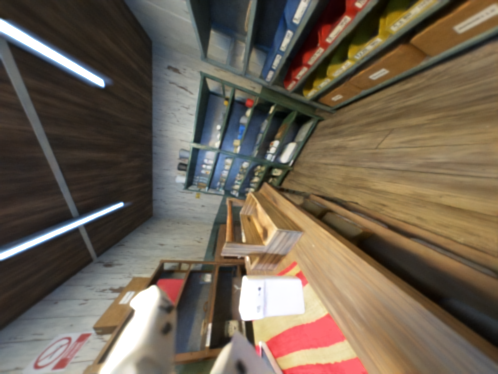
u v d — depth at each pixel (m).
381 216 0.671
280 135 1.764
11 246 0.803
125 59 1.137
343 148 1.180
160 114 1.699
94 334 0.993
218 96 1.651
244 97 1.692
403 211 0.677
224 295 1.484
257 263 0.352
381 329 0.151
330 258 0.235
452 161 0.579
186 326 1.154
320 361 0.198
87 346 0.933
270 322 0.330
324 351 0.197
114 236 1.742
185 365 0.951
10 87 0.645
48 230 0.965
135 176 1.761
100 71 0.987
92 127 1.058
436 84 0.713
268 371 0.051
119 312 0.983
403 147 0.764
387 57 0.741
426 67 0.780
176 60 1.434
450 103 0.640
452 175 0.567
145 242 1.969
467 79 0.613
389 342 0.142
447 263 0.293
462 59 0.649
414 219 0.632
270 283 0.257
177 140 1.900
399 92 0.880
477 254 0.409
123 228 1.873
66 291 1.201
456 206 0.533
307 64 0.928
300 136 1.866
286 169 1.964
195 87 1.582
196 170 2.192
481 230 0.469
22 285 0.948
